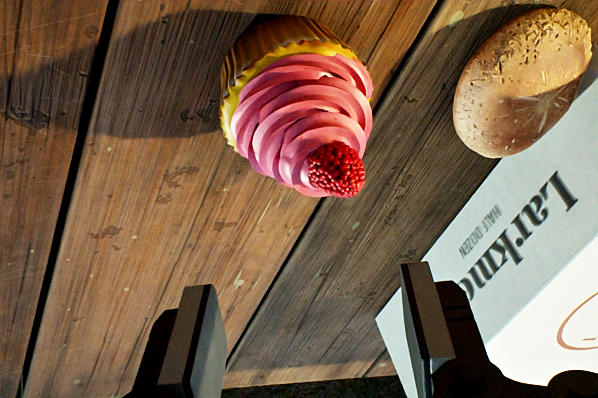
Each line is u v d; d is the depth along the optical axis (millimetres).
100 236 356
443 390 123
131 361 458
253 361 509
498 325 399
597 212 344
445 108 359
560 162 366
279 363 523
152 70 287
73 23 261
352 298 481
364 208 404
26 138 295
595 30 347
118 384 476
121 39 272
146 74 288
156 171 332
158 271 392
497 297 401
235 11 277
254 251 404
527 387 128
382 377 2971
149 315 423
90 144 308
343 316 496
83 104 291
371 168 378
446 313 151
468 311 150
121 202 341
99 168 320
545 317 399
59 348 422
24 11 252
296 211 387
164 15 269
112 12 272
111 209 343
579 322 420
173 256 386
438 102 354
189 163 334
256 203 372
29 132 293
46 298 386
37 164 308
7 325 390
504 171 401
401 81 335
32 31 258
